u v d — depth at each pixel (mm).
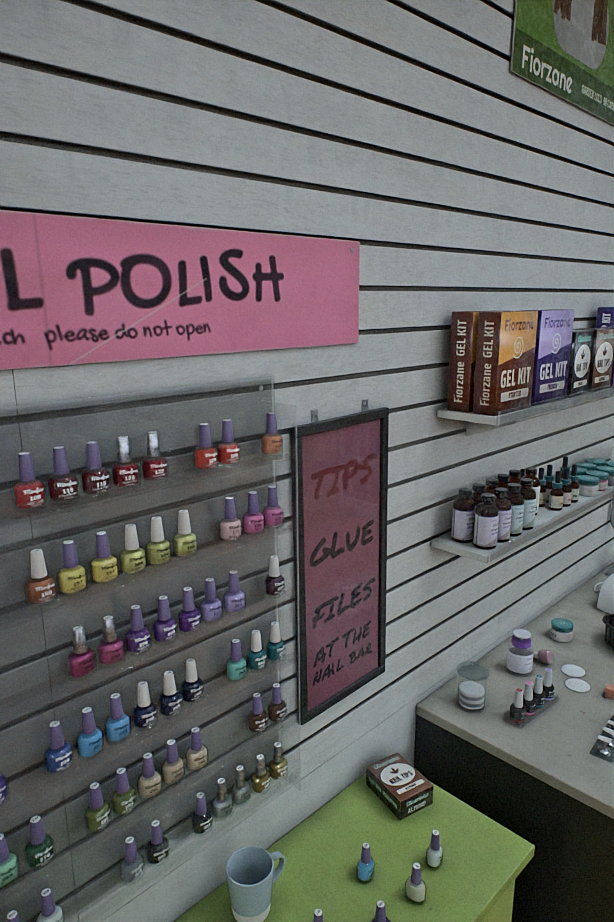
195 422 930
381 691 1401
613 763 1309
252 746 1135
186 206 859
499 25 1280
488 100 1297
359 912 1081
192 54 828
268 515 1016
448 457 1422
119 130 778
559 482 1603
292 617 1150
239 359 966
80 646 820
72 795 908
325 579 1189
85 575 808
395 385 1244
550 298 1630
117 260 798
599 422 1999
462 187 1286
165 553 879
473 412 1302
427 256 1245
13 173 703
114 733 878
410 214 1188
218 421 959
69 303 765
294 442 1063
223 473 982
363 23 1025
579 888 1281
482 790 1411
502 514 1386
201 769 1063
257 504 990
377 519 1270
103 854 947
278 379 1028
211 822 1037
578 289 1764
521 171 1431
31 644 812
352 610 1263
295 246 998
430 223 1234
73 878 917
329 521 1168
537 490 1556
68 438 799
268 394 1019
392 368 1229
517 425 1623
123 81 771
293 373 1049
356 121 1051
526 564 1803
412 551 1386
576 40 1487
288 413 1057
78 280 768
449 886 1128
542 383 1393
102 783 928
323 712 1262
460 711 1477
